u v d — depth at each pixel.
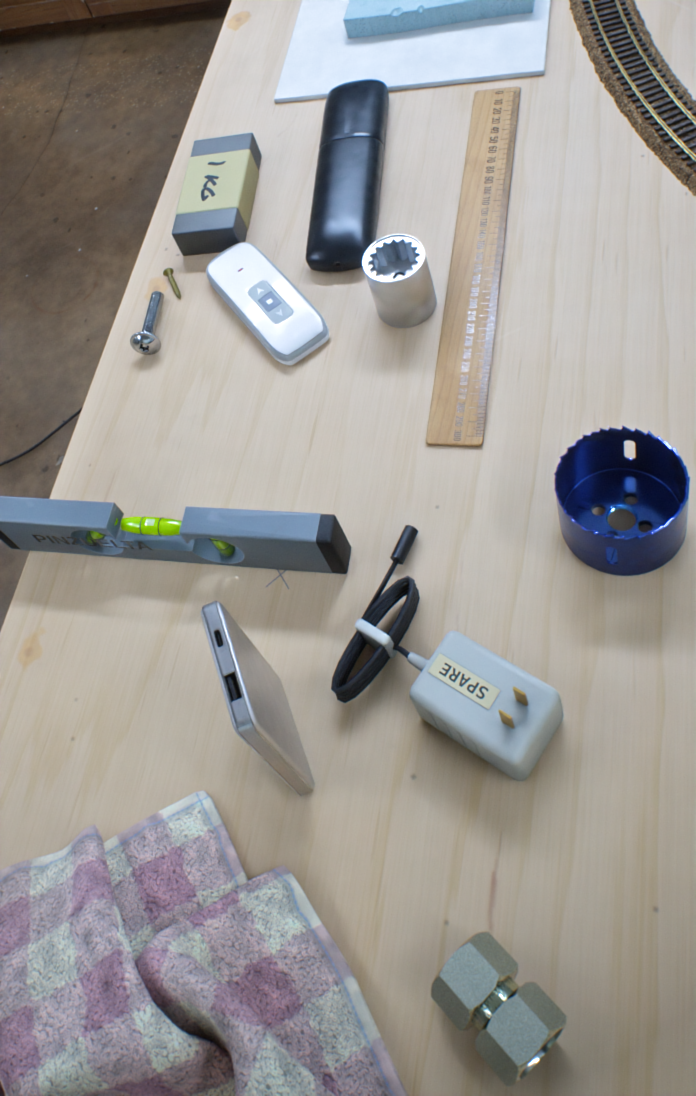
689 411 0.575
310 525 0.563
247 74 0.882
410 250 0.657
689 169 0.666
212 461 0.661
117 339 0.751
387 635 0.534
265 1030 0.430
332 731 0.537
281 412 0.666
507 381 0.624
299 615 0.581
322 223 0.720
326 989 0.465
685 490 0.517
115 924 0.482
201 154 0.800
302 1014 0.463
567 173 0.703
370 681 0.541
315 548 0.563
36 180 2.659
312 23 0.886
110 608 0.623
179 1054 0.445
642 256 0.644
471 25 0.817
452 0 0.812
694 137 0.678
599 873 0.462
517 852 0.478
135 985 0.456
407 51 0.824
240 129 0.843
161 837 0.530
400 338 0.669
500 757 0.472
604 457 0.556
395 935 0.474
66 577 0.647
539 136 0.731
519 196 0.705
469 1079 0.435
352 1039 0.450
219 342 0.718
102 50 2.907
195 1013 0.455
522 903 0.465
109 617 0.620
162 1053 0.444
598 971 0.442
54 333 2.312
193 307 0.745
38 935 0.498
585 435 0.537
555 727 0.493
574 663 0.518
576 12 0.788
